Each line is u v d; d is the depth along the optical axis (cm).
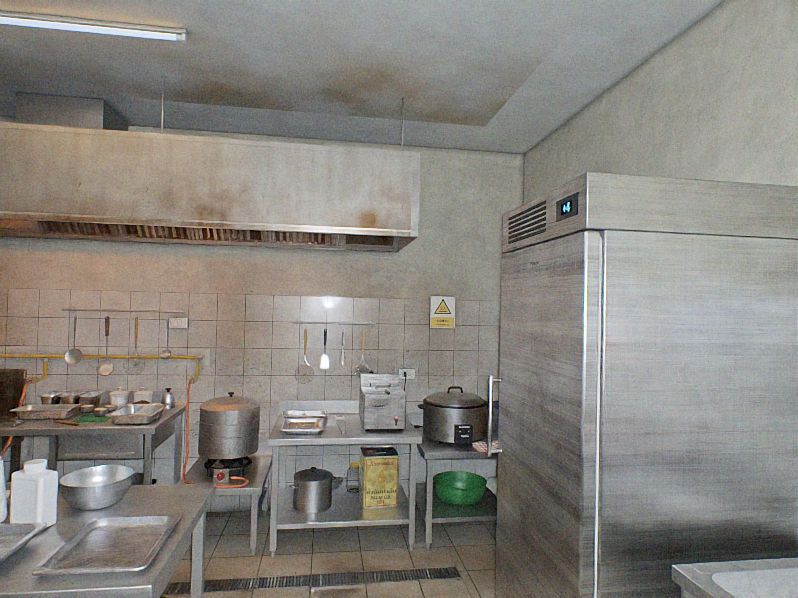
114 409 323.4
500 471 211.9
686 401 151.4
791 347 157.2
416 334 388.9
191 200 274.1
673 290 151.5
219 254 368.1
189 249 365.0
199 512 164.4
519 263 197.3
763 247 156.4
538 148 376.7
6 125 260.8
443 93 293.9
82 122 312.1
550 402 166.9
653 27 220.8
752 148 185.5
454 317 392.1
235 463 345.5
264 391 371.0
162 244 362.3
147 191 270.8
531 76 269.9
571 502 151.1
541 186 369.5
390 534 335.3
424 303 390.4
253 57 256.4
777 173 174.8
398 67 263.3
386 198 290.3
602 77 269.1
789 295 157.4
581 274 148.9
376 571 288.2
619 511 147.4
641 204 150.4
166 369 361.1
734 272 154.7
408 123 343.2
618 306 148.7
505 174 402.4
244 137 372.4
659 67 239.6
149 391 342.4
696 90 214.8
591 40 232.6
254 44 243.5
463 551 314.2
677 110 226.3
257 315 371.3
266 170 280.4
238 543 317.6
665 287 151.1
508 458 203.2
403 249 388.7
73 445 285.1
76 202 265.4
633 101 259.5
